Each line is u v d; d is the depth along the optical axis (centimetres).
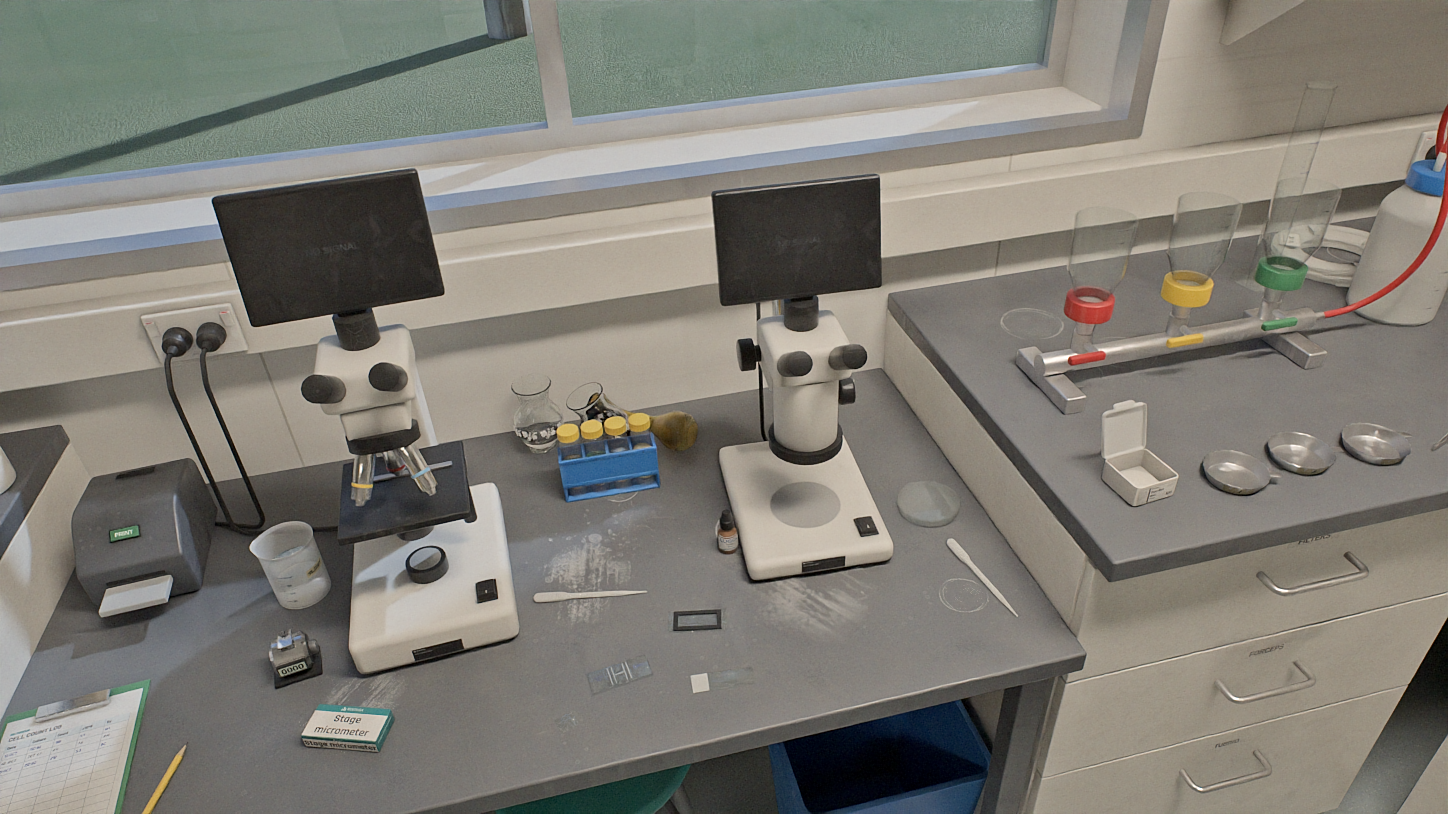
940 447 147.4
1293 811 157.6
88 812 100.7
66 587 130.2
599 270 138.6
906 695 108.7
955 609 119.1
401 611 115.0
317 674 114.9
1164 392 130.6
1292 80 154.3
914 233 147.7
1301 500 111.0
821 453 120.3
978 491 136.2
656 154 147.9
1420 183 133.0
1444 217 125.9
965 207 147.3
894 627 117.2
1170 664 123.5
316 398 91.4
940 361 141.7
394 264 100.1
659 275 141.4
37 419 136.3
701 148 149.2
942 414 144.4
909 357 153.9
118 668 117.6
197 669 116.9
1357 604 126.1
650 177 139.2
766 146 148.5
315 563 123.4
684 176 138.8
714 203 108.4
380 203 97.6
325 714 107.8
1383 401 126.4
